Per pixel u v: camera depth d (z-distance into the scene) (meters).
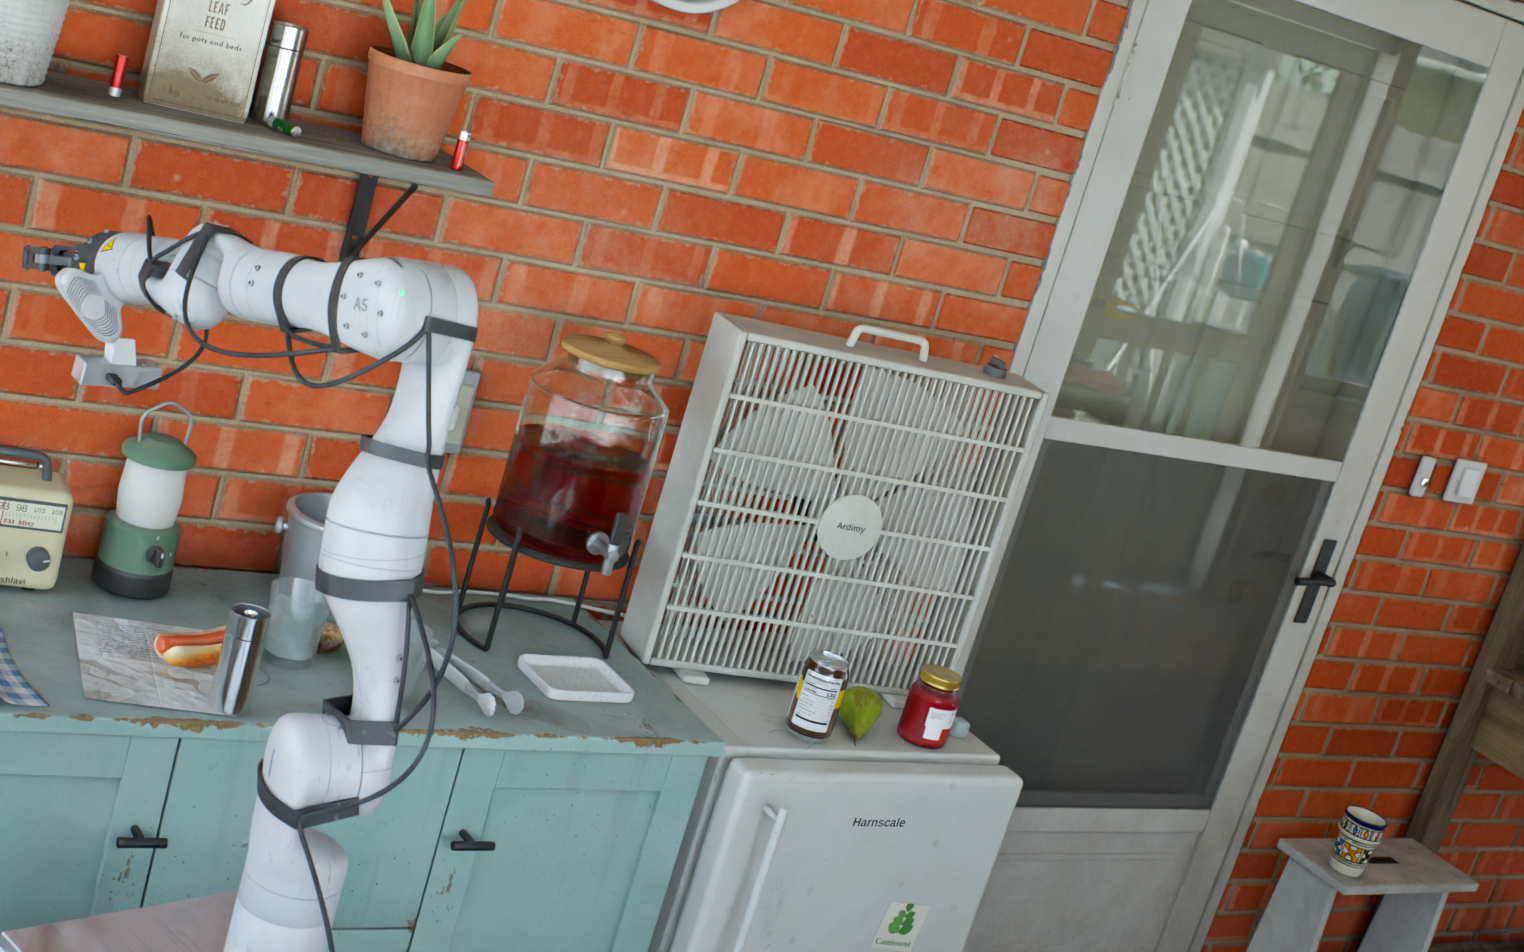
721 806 2.739
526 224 2.818
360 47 2.611
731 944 2.795
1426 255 3.732
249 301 1.952
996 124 3.151
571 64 2.764
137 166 2.525
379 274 1.804
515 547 2.728
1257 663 3.915
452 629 1.776
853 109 3.010
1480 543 4.111
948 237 3.179
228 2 2.397
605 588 3.101
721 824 2.735
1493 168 3.733
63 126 2.463
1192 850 4.029
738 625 3.252
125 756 2.300
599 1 2.751
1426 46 3.548
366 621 1.852
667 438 3.058
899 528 3.039
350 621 1.858
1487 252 3.807
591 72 2.783
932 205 3.142
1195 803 3.984
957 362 3.038
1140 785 3.875
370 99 2.534
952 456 3.100
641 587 2.952
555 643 2.871
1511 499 4.109
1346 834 3.915
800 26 2.916
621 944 2.763
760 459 2.870
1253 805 4.054
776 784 2.730
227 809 2.389
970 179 3.160
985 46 3.084
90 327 2.145
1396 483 3.914
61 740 2.254
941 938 2.997
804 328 3.108
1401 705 4.174
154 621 2.543
